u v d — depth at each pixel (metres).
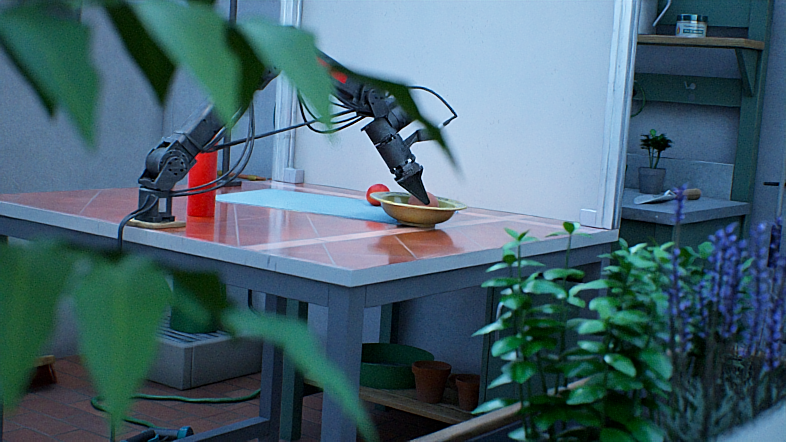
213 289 0.374
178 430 3.572
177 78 4.705
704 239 3.070
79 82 0.350
